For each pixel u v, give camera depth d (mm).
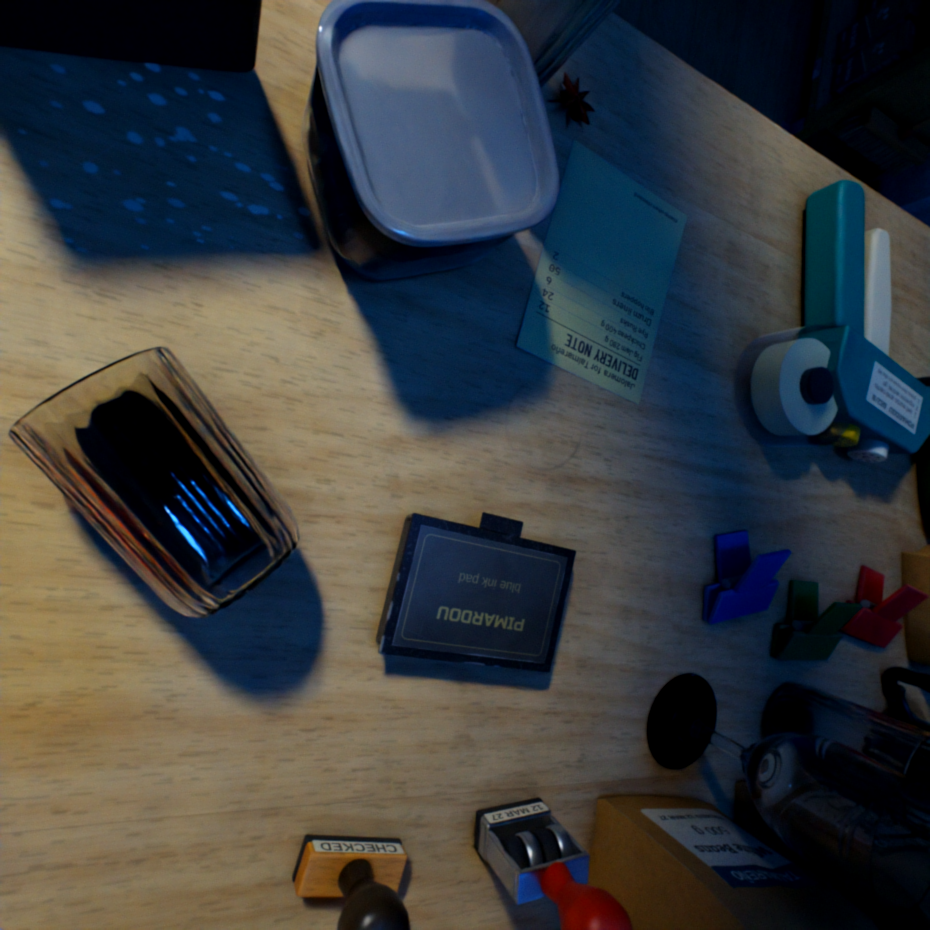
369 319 305
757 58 1714
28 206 239
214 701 273
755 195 437
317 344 293
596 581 373
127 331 256
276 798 286
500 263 339
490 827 323
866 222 501
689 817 367
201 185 268
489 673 339
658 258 393
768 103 1739
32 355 241
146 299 259
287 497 287
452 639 311
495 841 313
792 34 1782
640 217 386
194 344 268
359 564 304
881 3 1695
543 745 357
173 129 263
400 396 313
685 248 405
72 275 246
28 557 241
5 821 239
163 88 261
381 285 307
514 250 343
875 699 515
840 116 1662
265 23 280
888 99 1594
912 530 539
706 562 418
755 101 1713
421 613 303
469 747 334
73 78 246
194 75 266
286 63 284
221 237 272
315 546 294
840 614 434
